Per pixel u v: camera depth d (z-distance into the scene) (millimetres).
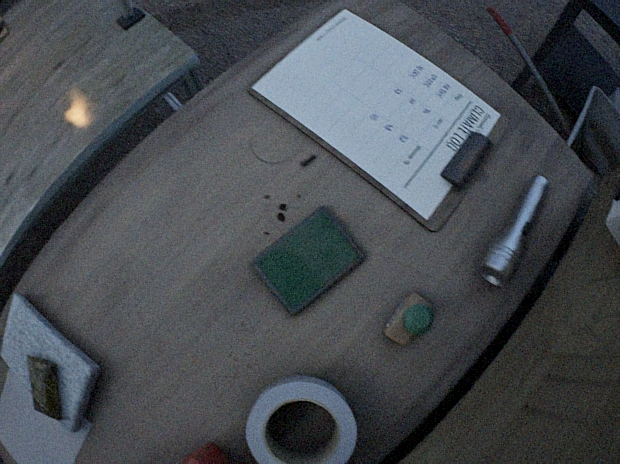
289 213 461
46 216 1384
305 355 422
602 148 1044
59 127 655
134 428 393
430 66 512
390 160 474
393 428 402
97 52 702
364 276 444
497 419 284
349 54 514
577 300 314
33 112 668
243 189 468
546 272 670
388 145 479
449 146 481
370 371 418
